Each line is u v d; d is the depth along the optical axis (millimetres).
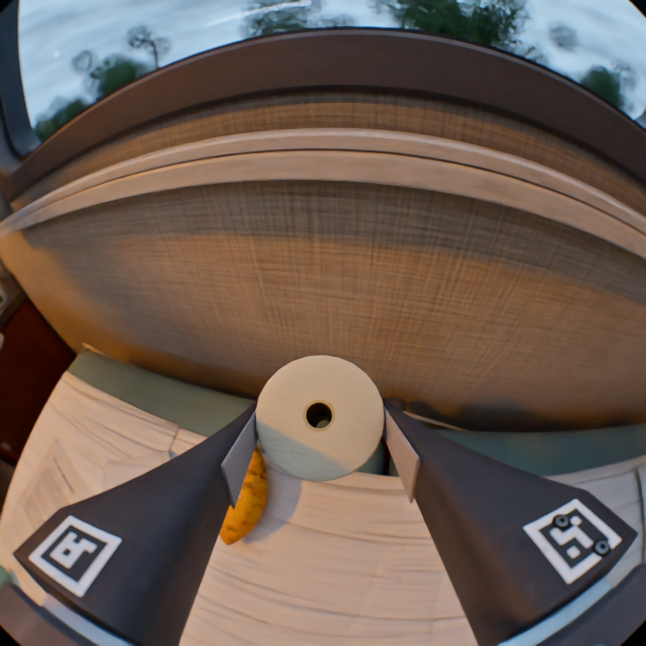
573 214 105
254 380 437
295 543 214
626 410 300
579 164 109
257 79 121
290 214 204
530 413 356
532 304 209
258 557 202
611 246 137
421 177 123
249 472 232
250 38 121
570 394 297
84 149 162
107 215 233
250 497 213
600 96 74
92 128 145
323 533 221
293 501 247
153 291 318
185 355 434
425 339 278
